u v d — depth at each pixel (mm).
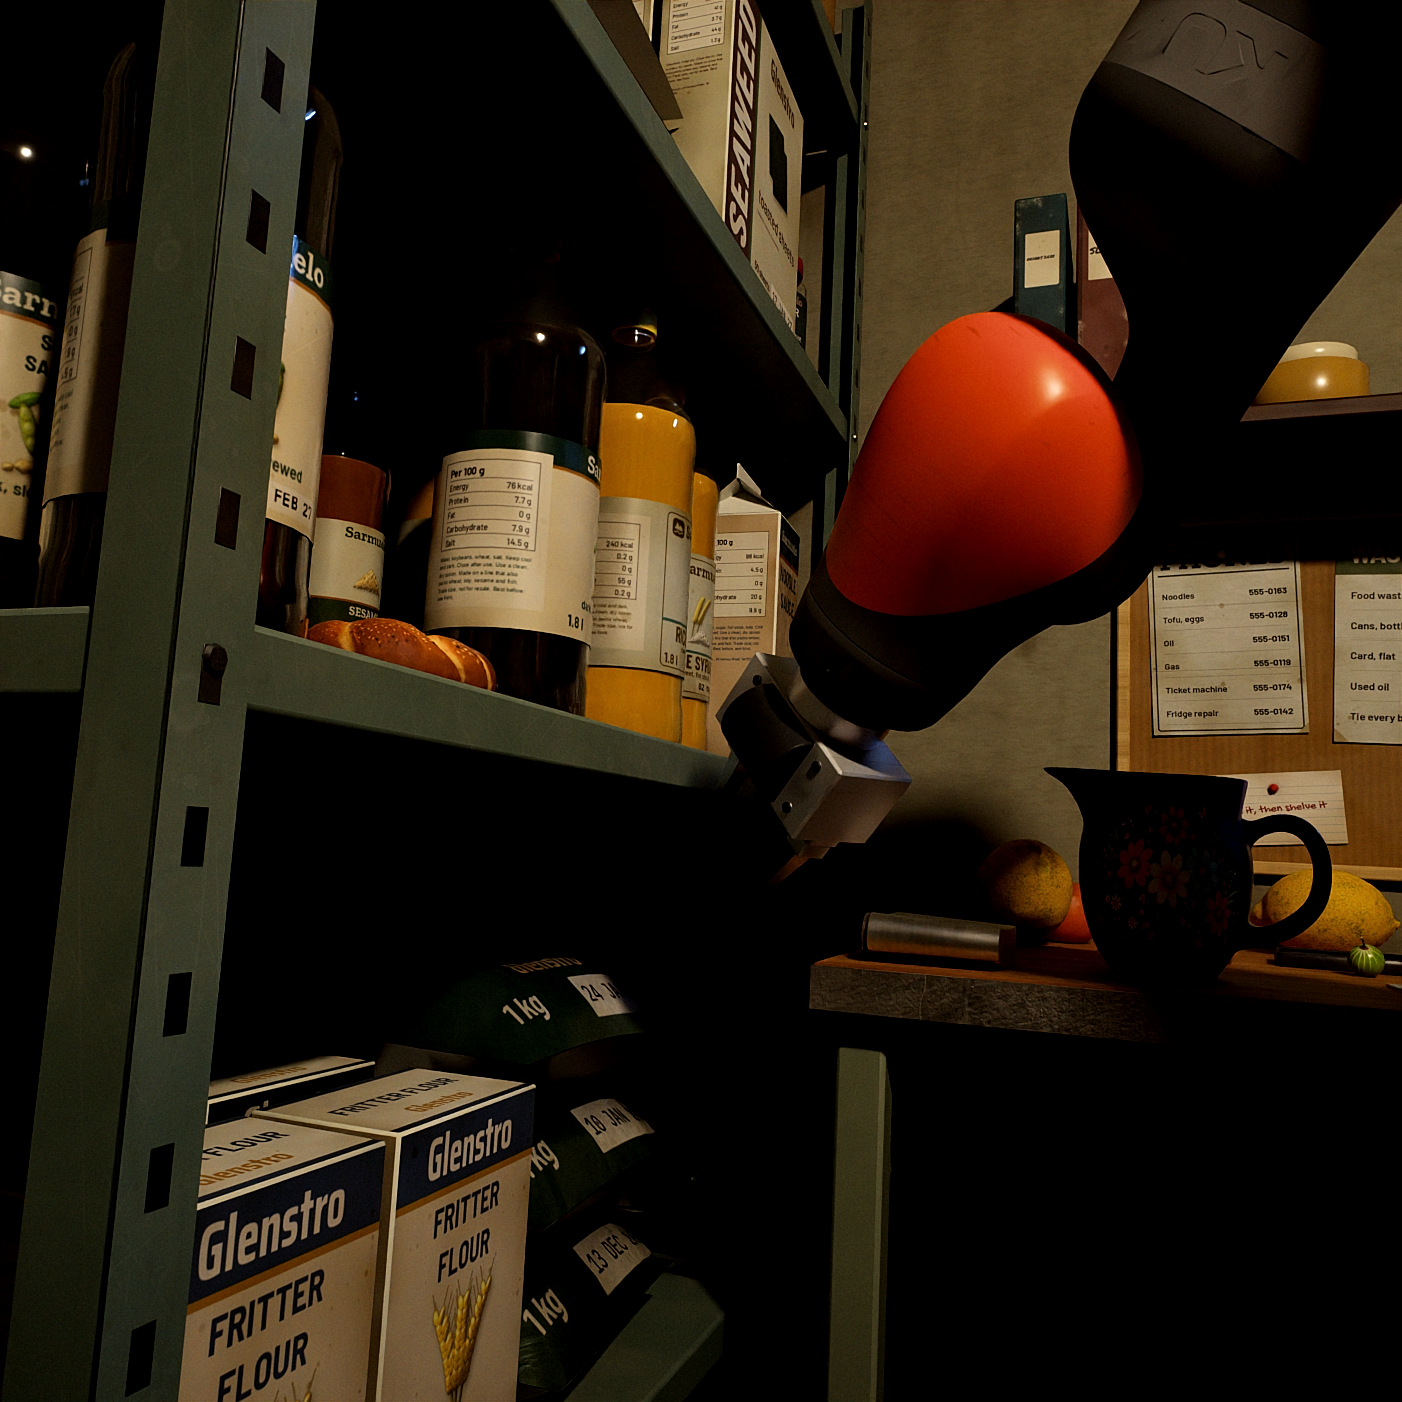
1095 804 722
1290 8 416
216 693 360
